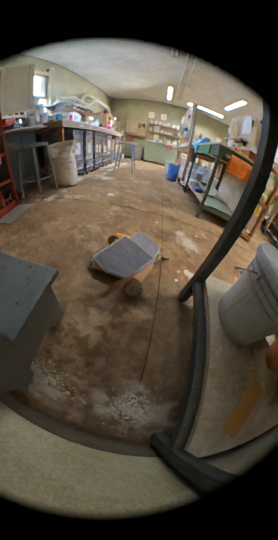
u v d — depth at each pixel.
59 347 0.461
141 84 1.146
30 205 1.174
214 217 1.232
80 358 0.441
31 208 1.139
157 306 0.571
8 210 1.112
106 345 0.473
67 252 0.758
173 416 0.300
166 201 1.315
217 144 0.573
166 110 2.278
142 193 1.408
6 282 0.326
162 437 0.224
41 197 1.294
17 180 1.296
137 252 0.619
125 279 0.509
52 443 0.167
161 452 0.162
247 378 0.211
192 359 0.310
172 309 0.562
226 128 1.737
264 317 0.182
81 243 0.806
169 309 0.562
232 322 0.286
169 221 1.025
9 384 0.260
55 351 0.451
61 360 0.433
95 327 0.514
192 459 0.082
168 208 1.194
